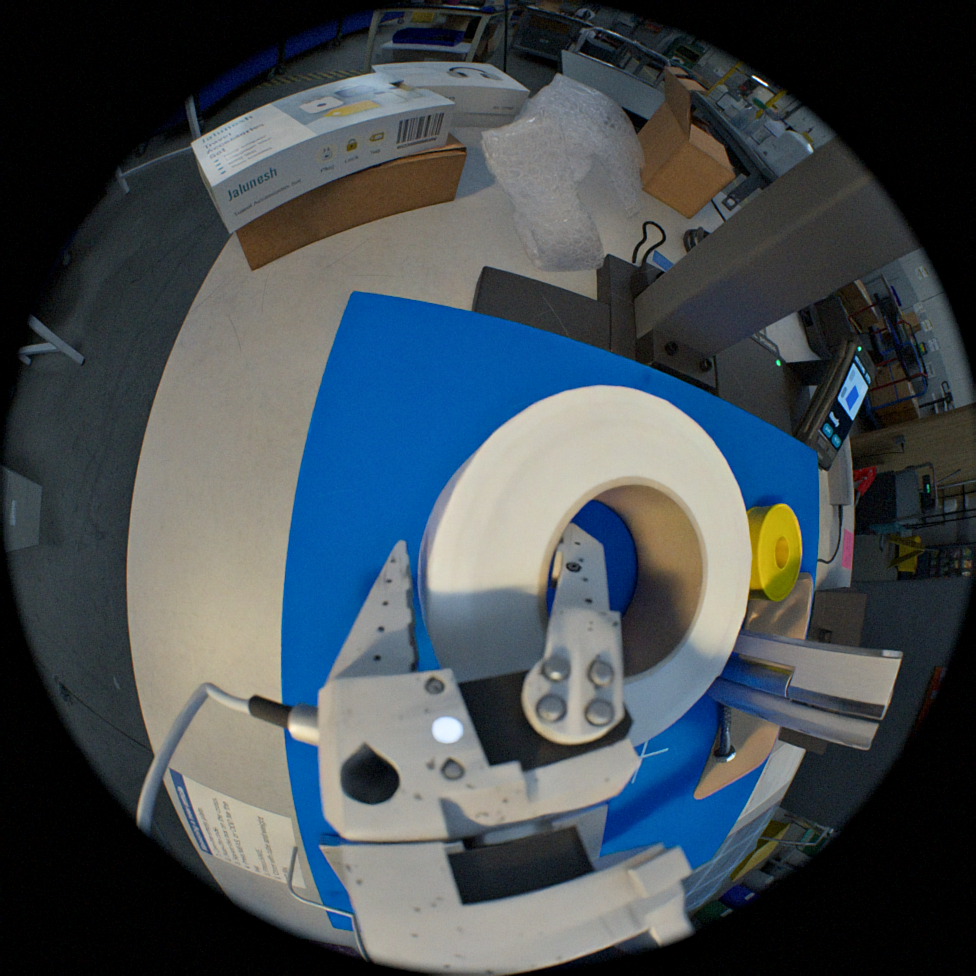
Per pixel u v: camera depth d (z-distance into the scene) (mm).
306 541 151
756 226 115
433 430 172
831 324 368
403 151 177
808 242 94
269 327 208
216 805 140
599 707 61
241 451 196
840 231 74
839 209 63
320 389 160
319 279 221
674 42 2973
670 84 204
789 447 251
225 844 127
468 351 181
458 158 204
